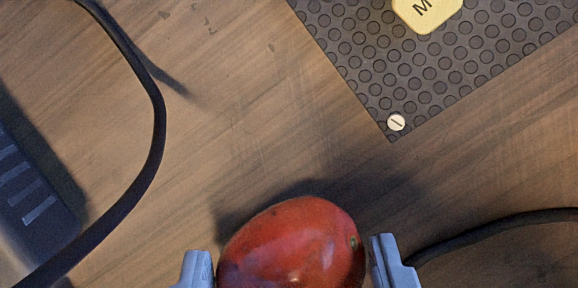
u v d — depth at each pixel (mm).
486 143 247
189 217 281
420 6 232
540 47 233
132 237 289
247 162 270
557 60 236
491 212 252
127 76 274
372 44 245
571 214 241
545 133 242
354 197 263
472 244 251
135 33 269
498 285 258
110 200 288
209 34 262
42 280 128
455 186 253
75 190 291
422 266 258
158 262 289
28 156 283
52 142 288
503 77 241
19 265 242
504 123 244
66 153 288
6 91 288
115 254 293
